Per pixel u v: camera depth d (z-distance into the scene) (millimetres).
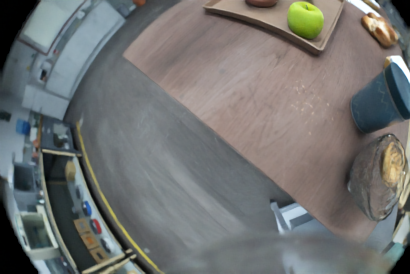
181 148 1030
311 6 131
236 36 230
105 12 1394
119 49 1637
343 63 166
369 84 100
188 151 1011
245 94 206
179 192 977
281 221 484
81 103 1728
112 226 1110
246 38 224
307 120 175
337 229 128
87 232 959
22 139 662
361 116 128
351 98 156
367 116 114
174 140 1056
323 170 157
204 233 875
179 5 312
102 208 1186
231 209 865
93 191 1270
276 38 208
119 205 1114
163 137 1086
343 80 164
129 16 1979
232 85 213
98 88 1579
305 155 169
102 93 1503
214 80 223
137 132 1172
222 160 939
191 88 231
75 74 1777
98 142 1345
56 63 1192
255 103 199
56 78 1376
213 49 236
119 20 1830
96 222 955
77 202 1161
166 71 255
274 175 176
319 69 179
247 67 212
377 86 81
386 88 63
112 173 1195
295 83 188
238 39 227
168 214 968
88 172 1347
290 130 180
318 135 167
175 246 905
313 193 156
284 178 172
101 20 1468
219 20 251
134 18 1832
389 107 66
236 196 874
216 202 899
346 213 129
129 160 1150
